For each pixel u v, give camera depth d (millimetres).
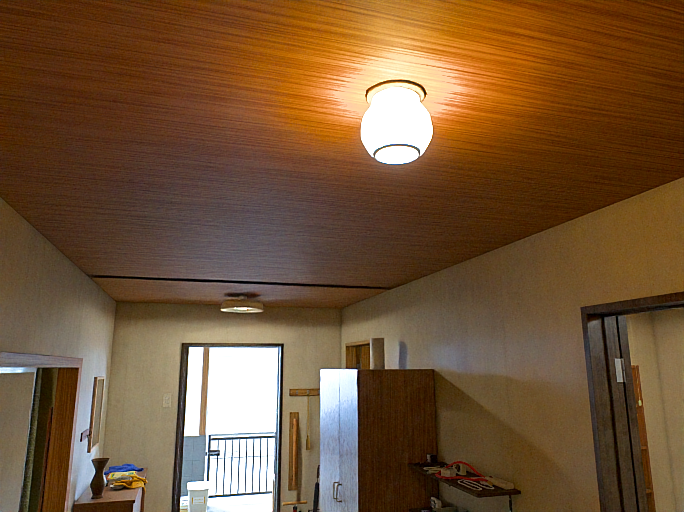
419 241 2609
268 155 1542
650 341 4677
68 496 3364
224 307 4427
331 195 1904
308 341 5434
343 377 3525
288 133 1397
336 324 5559
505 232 2440
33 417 4424
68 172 1669
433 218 2205
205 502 6126
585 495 2072
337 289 4218
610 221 2027
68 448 3344
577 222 2203
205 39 995
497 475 2658
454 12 922
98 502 3532
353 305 5194
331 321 5550
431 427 3314
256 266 3241
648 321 4717
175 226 2314
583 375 2119
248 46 1017
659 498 4372
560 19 942
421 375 3365
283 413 5214
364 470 3136
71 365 3230
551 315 2329
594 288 2088
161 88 1169
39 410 4505
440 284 3392
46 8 907
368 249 2783
